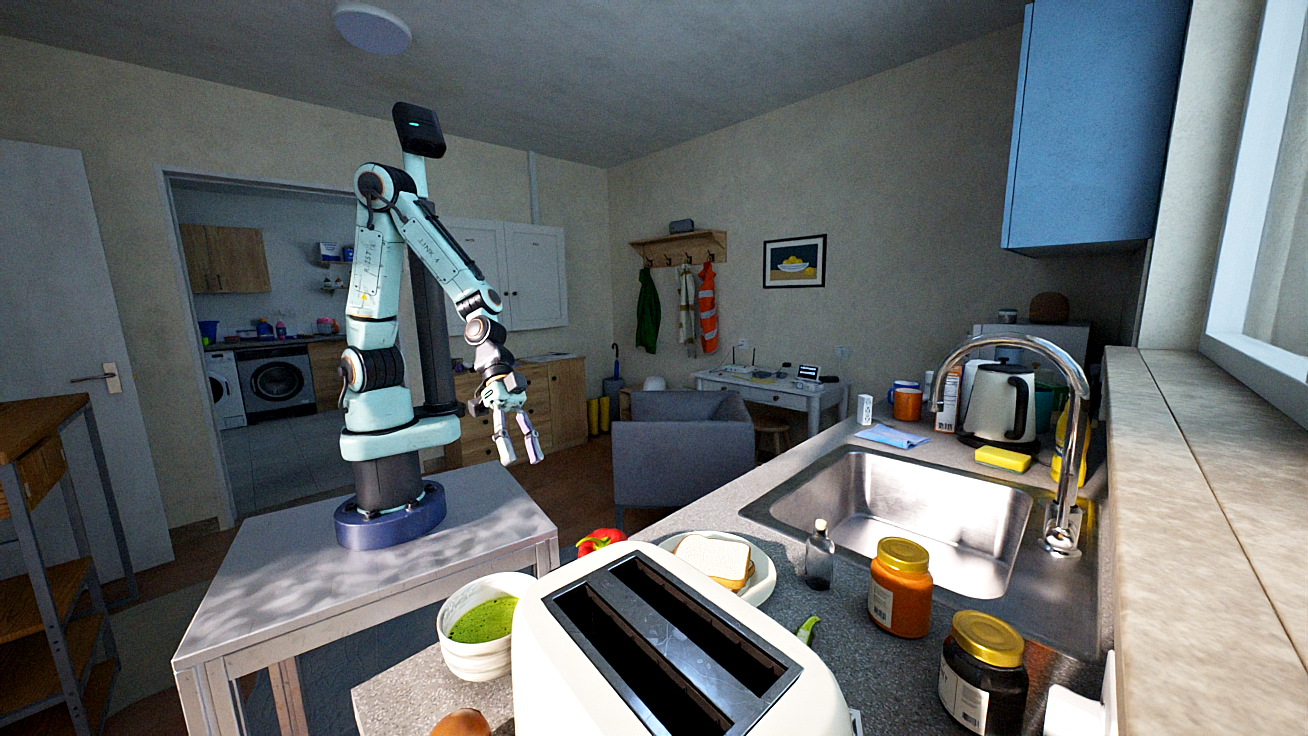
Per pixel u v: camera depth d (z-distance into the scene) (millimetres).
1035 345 687
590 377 4329
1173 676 197
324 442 4075
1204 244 1033
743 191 3156
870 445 1196
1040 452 1117
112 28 1869
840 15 1906
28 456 1220
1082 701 300
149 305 2267
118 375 2058
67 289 1929
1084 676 483
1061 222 1260
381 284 666
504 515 791
